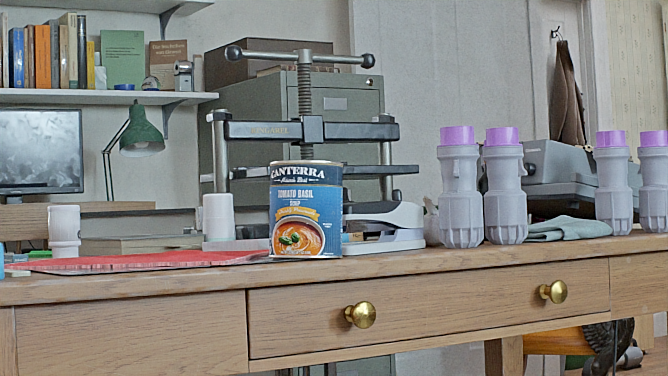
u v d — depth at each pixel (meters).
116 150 3.551
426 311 1.239
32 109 3.153
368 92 3.344
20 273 1.015
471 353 4.123
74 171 3.223
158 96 3.392
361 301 1.153
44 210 2.378
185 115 3.703
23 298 0.942
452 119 4.118
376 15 3.947
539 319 1.343
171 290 1.027
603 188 1.491
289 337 1.132
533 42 4.421
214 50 3.631
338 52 4.081
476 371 4.133
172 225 2.008
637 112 5.814
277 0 3.935
